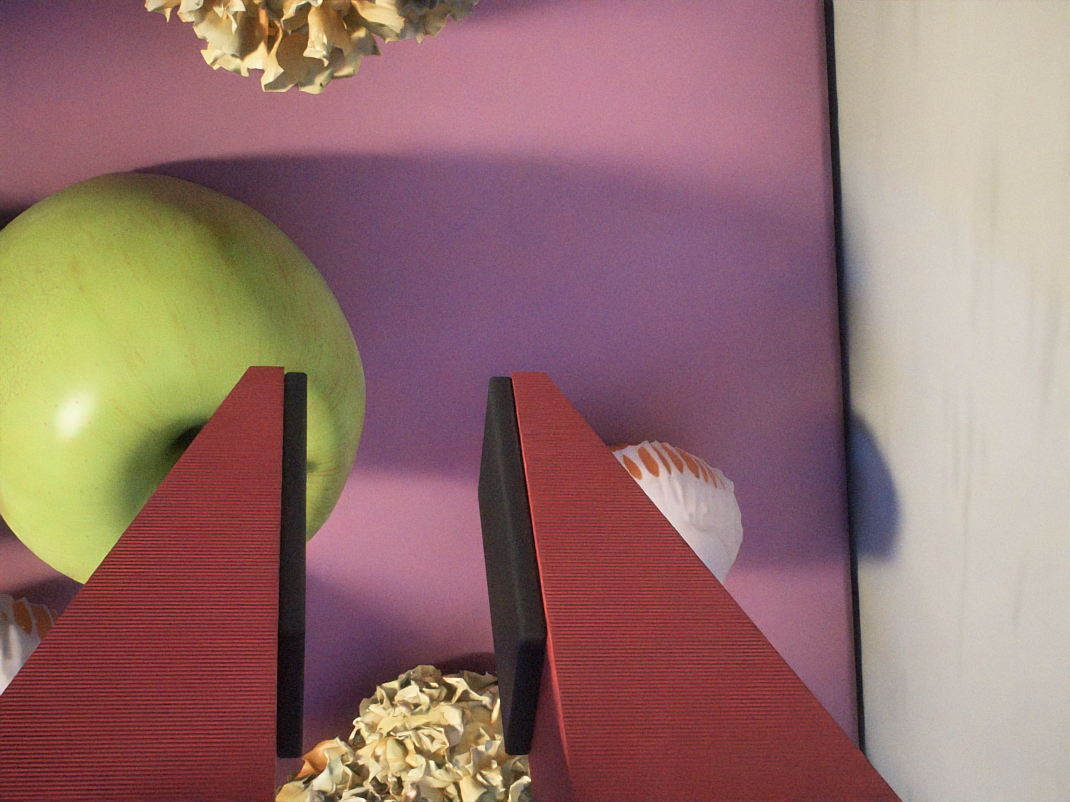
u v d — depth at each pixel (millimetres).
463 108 377
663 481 417
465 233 394
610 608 133
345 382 323
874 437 486
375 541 430
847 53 416
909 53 392
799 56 413
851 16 408
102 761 116
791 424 480
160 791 115
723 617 134
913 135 405
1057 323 382
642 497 144
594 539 139
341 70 313
